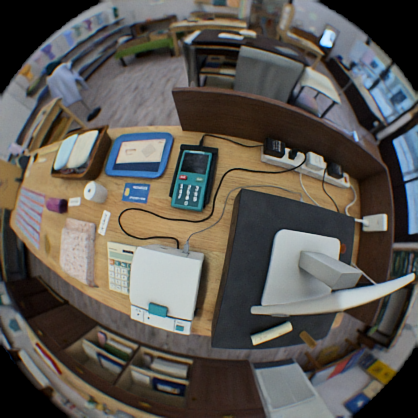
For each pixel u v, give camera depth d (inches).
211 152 13.89
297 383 25.41
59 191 15.39
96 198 13.50
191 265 9.95
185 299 9.37
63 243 13.30
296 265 9.71
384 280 7.62
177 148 15.40
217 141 15.41
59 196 15.30
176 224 14.61
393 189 44.53
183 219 14.48
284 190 14.77
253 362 43.93
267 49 20.99
